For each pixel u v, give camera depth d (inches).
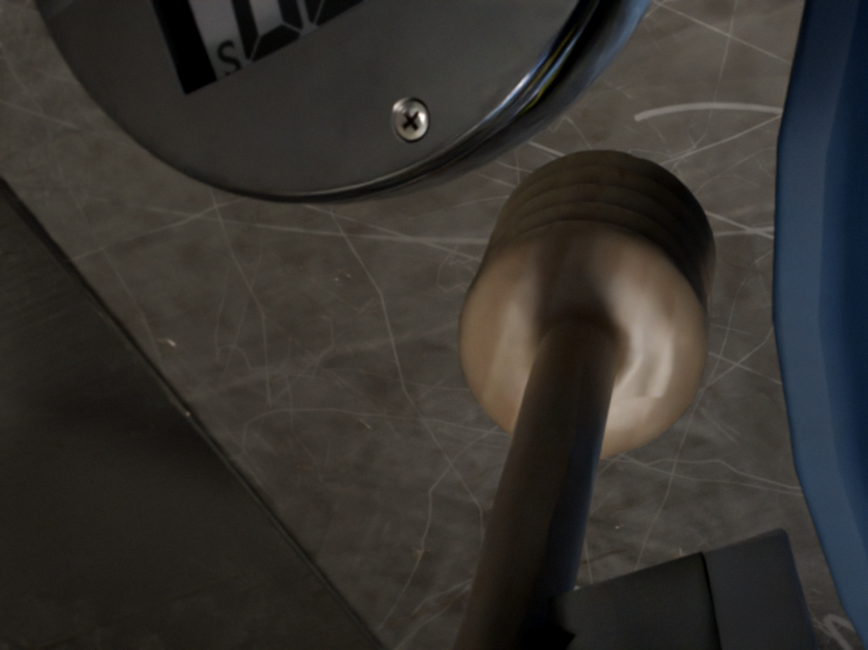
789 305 8.01
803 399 8.25
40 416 24.58
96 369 24.12
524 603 5.71
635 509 14.24
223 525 25.27
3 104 12.89
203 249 13.36
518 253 7.61
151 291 13.57
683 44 12.27
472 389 7.79
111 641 26.50
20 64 12.72
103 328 23.79
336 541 14.62
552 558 5.99
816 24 7.35
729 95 12.43
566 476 6.44
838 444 8.37
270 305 13.55
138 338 13.79
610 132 12.64
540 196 8.06
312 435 14.12
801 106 7.53
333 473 14.28
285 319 13.61
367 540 14.59
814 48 7.40
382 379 13.81
